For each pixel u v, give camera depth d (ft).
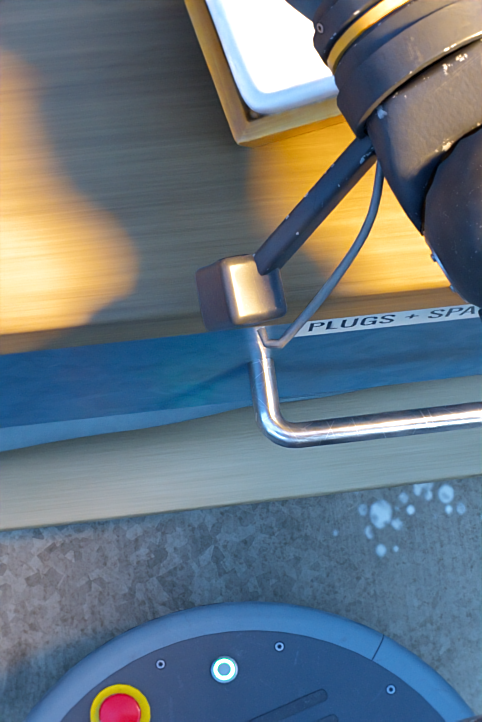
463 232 1.339
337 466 4.004
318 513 4.498
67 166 1.746
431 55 1.326
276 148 1.764
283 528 4.482
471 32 1.327
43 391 2.115
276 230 1.525
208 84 1.782
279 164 1.759
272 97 1.605
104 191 1.740
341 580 4.449
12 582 4.402
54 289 1.706
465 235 1.338
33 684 4.328
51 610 4.386
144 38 1.794
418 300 1.783
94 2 1.804
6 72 1.774
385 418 2.072
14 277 1.708
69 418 2.317
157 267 1.719
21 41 1.786
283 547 4.467
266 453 4.005
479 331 2.088
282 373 2.193
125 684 3.640
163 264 1.720
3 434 3.930
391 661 3.686
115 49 1.788
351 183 1.495
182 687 3.644
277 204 1.746
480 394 4.074
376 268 1.731
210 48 1.662
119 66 1.783
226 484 3.978
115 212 1.734
